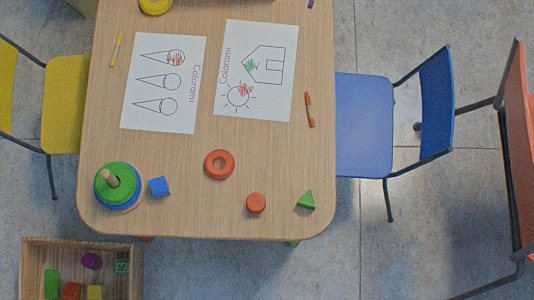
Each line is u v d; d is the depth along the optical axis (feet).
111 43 4.132
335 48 5.859
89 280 5.205
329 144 3.963
